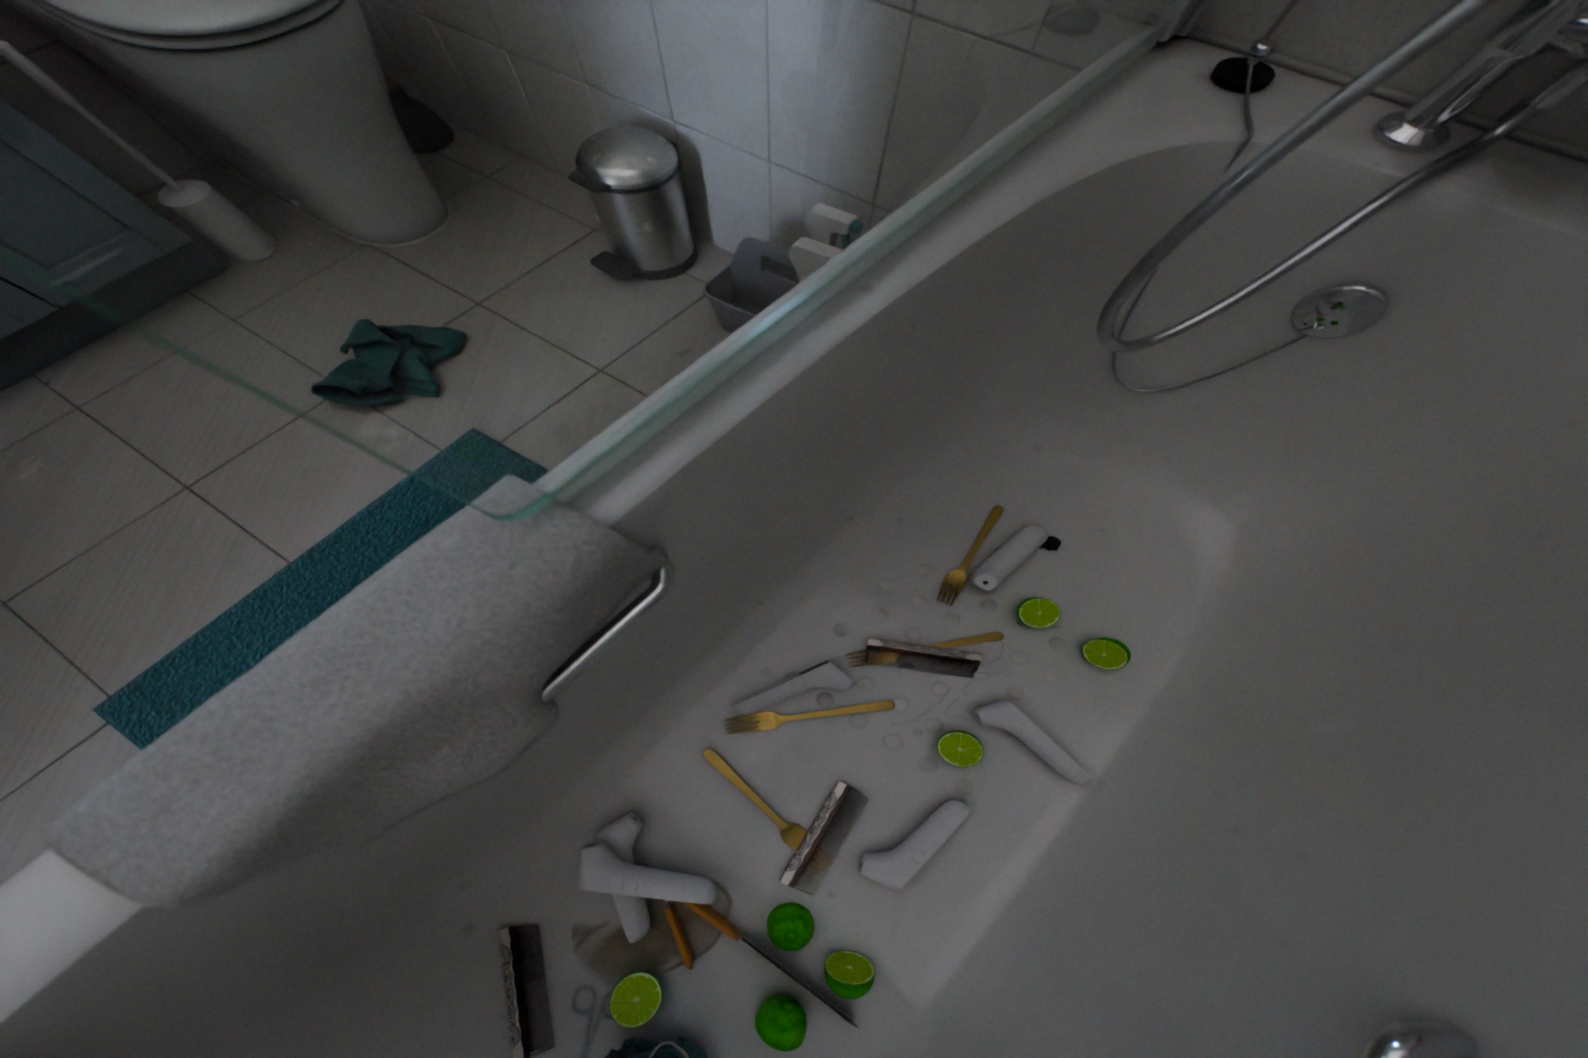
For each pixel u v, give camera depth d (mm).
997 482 758
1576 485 443
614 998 526
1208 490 706
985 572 672
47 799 754
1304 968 359
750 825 609
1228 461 678
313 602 844
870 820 611
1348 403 569
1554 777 338
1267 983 368
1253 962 384
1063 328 633
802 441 452
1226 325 574
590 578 306
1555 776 338
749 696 643
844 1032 539
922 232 396
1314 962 358
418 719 280
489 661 287
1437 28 259
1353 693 485
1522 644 408
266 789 253
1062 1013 456
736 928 570
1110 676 665
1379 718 451
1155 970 429
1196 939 425
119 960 262
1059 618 666
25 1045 254
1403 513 556
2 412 983
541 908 578
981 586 669
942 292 424
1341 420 583
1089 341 649
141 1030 329
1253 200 475
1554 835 318
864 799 619
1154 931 453
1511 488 483
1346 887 377
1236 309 557
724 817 611
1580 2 336
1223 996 382
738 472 398
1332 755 457
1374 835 389
